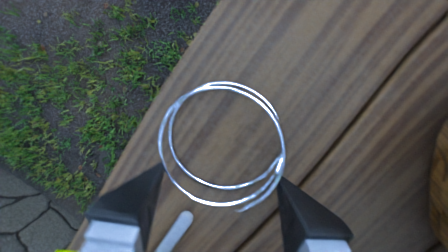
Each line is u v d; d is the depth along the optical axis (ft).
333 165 0.508
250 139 0.509
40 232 3.055
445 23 0.427
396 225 0.530
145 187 0.385
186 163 0.533
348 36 0.444
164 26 2.807
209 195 0.548
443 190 0.417
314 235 0.316
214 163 0.528
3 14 2.923
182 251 0.595
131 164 0.546
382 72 0.454
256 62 0.472
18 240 2.834
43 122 3.231
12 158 3.317
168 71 2.930
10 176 3.463
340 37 0.446
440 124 0.468
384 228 0.535
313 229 0.325
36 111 3.211
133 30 2.844
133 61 2.858
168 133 0.521
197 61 0.480
